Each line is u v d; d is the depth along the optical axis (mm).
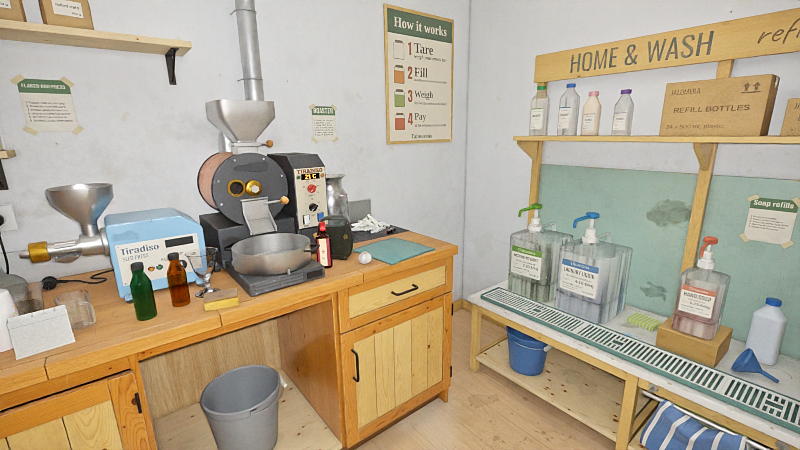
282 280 1212
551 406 1836
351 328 1387
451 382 2023
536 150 2098
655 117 1679
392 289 1488
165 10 1408
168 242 1187
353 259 1488
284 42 1699
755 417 1146
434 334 1700
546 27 2000
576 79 1922
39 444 878
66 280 1283
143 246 1150
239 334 1804
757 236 1457
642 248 1787
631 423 1462
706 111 1354
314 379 1614
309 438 1519
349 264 1433
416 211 2396
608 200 1873
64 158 1308
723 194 1518
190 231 1224
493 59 2291
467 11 2357
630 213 1803
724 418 1218
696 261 1627
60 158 1301
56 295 1199
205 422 1613
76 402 903
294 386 1832
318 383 1583
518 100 2203
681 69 1578
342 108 1939
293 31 1715
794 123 1200
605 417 1623
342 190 1720
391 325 1513
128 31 1353
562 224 2088
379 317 1464
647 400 1719
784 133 1222
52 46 1239
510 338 1911
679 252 1671
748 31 1350
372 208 2175
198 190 1590
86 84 1309
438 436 1668
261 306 1126
